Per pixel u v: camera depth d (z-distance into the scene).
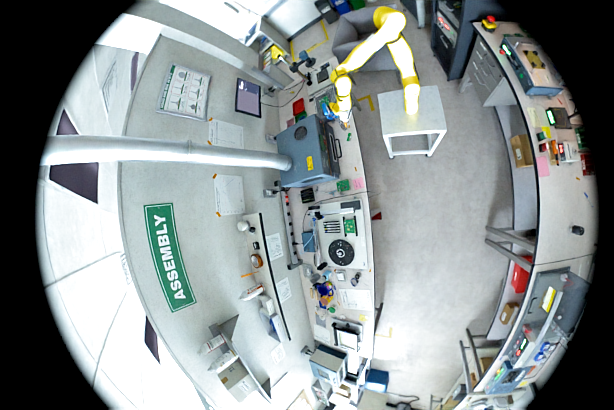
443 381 1.236
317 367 1.188
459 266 1.253
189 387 1.250
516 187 0.698
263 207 1.125
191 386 1.368
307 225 1.271
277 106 1.287
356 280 1.058
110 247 0.850
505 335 0.694
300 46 1.932
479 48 0.339
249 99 0.870
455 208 1.242
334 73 0.452
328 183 1.103
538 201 0.325
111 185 1.001
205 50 0.561
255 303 0.958
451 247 1.302
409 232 1.574
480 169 1.016
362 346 1.096
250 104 0.881
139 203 0.429
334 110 0.633
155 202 0.500
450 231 1.298
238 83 0.784
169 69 0.414
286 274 1.271
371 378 1.815
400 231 1.634
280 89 1.266
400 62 0.398
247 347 0.813
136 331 0.797
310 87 1.031
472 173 1.078
